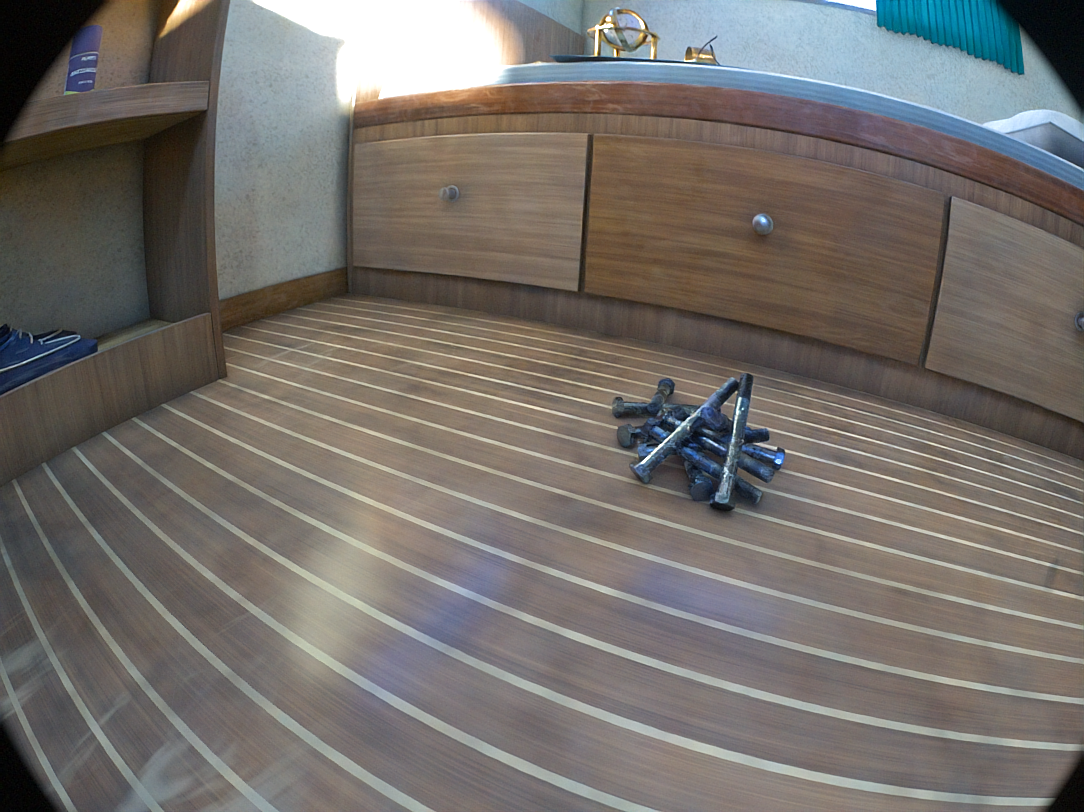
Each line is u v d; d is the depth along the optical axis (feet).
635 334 3.430
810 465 2.044
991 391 2.487
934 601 1.298
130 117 1.579
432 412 2.295
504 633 1.225
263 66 2.845
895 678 1.059
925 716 0.937
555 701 1.054
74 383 1.742
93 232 2.205
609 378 2.771
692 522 1.671
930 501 1.812
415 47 3.987
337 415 2.221
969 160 2.082
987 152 2.000
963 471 2.052
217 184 2.931
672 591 1.382
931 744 0.861
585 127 3.050
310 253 3.901
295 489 1.697
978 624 1.184
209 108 1.945
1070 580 1.288
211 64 1.839
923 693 1.001
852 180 2.451
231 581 1.267
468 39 4.542
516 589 1.367
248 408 2.241
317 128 3.520
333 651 1.116
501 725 0.989
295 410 2.245
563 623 1.266
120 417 2.018
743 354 3.166
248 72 2.761
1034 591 1.272
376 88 3.807
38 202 1.772
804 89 2.478
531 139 3.173
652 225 3.071
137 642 1.000
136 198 2.407
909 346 2.628
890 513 1.734
